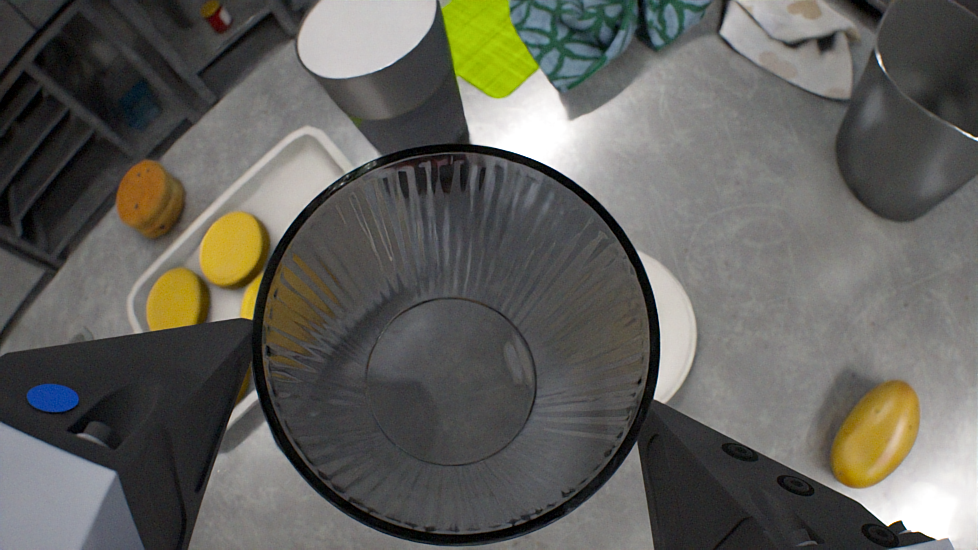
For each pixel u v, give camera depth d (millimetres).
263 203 464
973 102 294
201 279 442
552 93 449
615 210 406
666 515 101
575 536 336
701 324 367
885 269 350
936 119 238
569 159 426
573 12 442
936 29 287
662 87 434
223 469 392
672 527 97
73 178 1652
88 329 463
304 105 495
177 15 1583
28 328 484
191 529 78
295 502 375
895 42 313
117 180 1594
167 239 476
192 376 79
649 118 426
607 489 343
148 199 442
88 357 72
